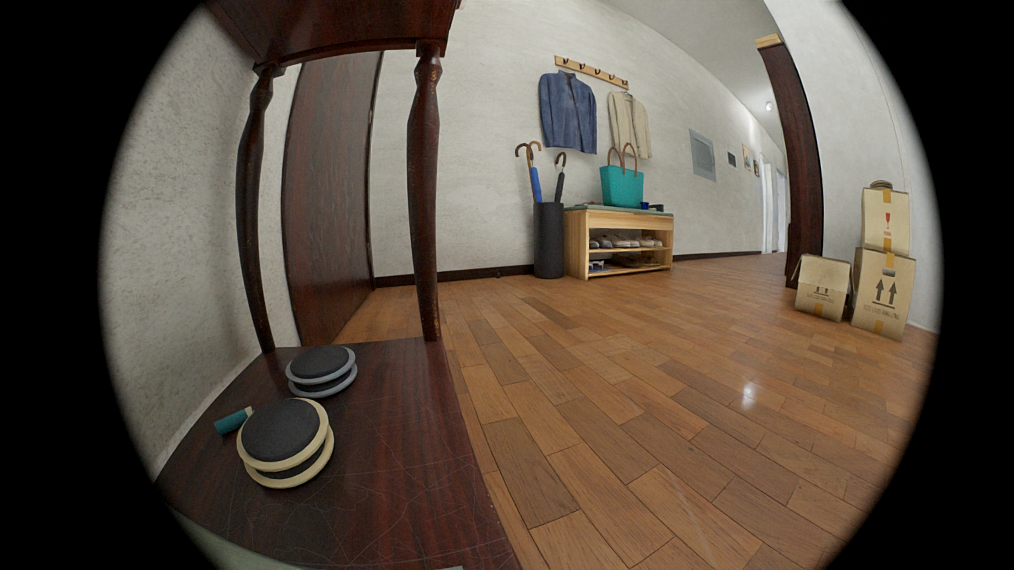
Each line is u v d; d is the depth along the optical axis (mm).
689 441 295
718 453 250
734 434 274
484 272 1660
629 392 457
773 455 194
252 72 161
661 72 1978
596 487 251
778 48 629
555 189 1757
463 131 1453
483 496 117
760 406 311
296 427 115
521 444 344
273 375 202
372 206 1340
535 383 517
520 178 1650
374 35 209
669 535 152
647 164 2051
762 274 1594
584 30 1582
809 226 916
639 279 1535
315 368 197
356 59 678
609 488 245
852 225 556
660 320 830
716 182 2565
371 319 888
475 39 1315
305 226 517
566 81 1568
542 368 577
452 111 1398
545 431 372
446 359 299
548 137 1602
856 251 500
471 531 91
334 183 727
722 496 175
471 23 1266
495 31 1345
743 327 675
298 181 454
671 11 1433
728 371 456
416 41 247
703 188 2458
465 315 957
